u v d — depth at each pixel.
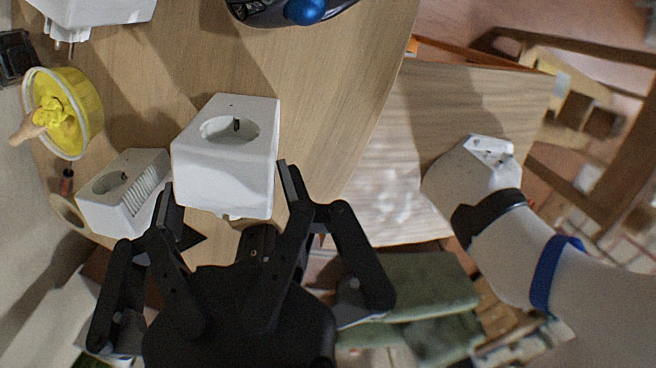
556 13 0.848
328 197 0.232
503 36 0.892
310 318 0.056
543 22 0.874
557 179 0.430
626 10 0.740
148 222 0.164
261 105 0.184
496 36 0.929
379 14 0.181
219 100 0.186
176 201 0.123
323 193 0.230
